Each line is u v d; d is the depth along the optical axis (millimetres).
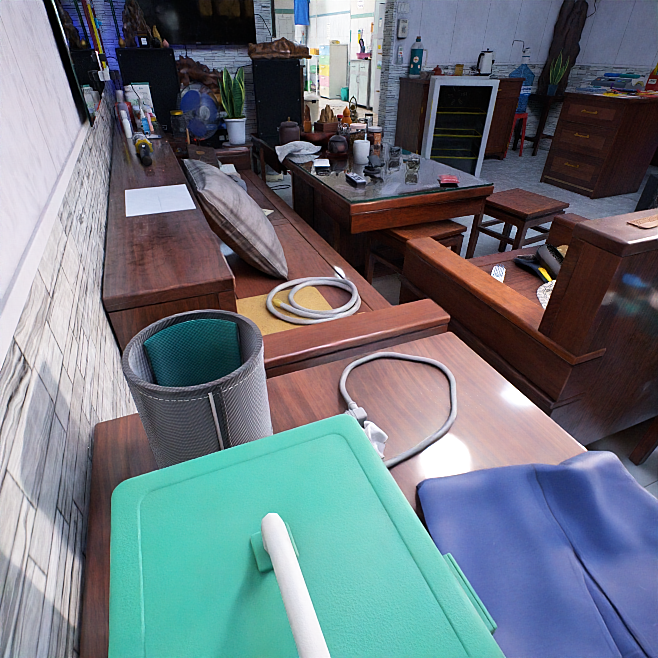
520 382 1069
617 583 324
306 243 1720
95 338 589
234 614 199
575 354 911
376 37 7285
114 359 693
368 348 999
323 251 1654
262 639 191
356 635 192
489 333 1154
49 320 408
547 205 2140
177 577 212
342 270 1517
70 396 417
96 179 997
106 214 1030
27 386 320
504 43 4395
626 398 1149
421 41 4058
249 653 186
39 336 370
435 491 381
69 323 476
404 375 539
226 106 2839
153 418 349
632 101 3061
